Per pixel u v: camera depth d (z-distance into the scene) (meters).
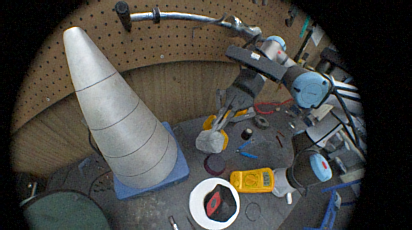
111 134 0.129
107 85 0.095
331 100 0.075
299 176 0.202
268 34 0.211
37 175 0.247
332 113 0.122
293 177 0.220
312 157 0.172
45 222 0.053
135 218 0.253
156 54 0.205
